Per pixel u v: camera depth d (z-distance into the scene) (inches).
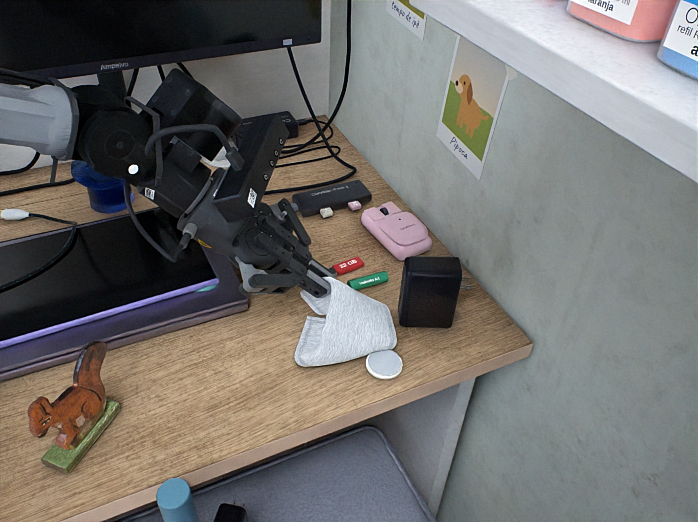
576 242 22.81
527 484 30.63
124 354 25.11
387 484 32.68
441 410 31.92
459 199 29.63
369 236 31.79
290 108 40.99
